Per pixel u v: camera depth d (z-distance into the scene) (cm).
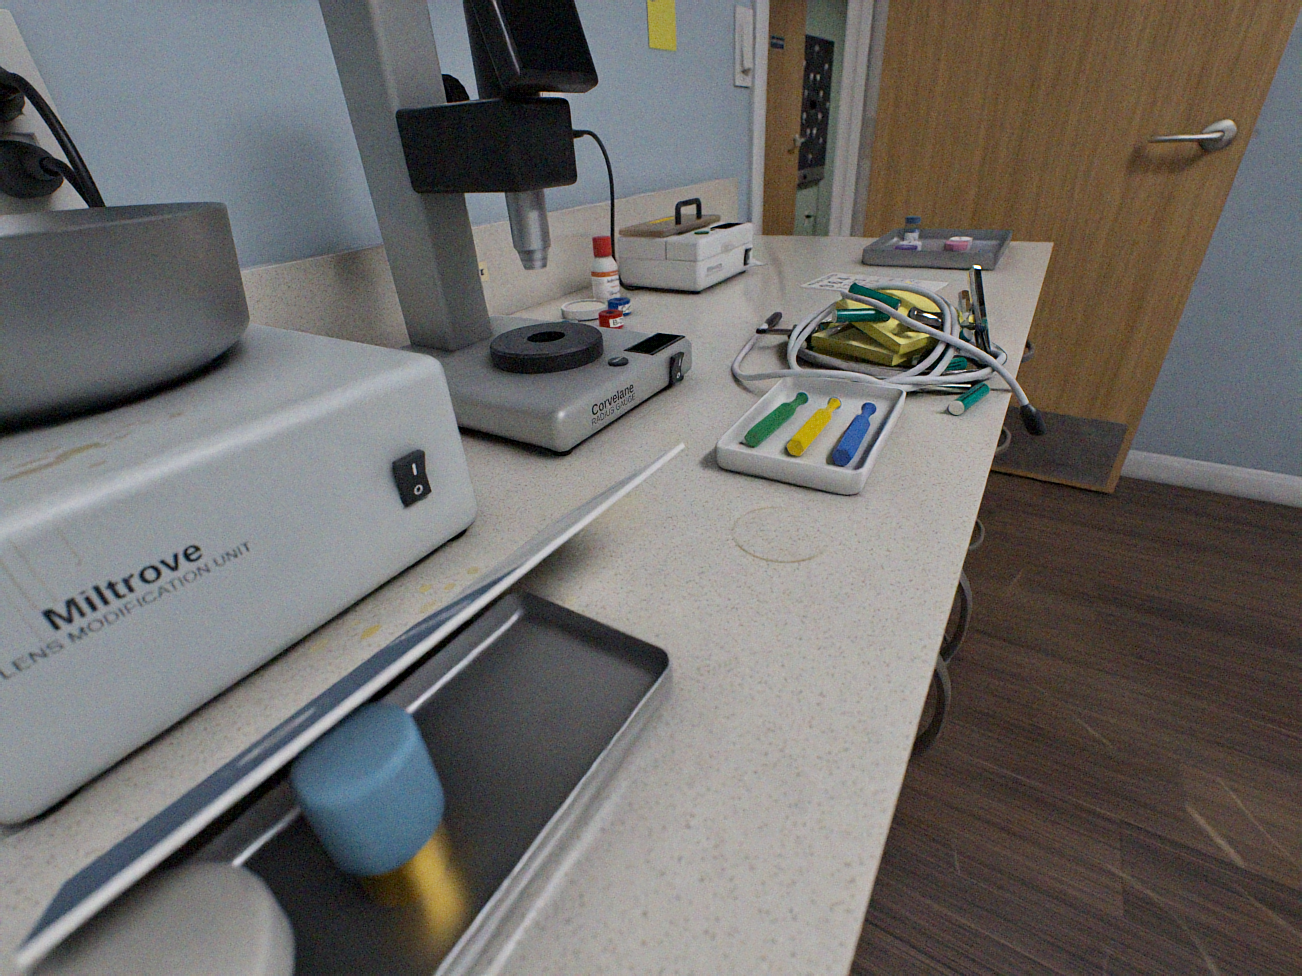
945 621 23.6
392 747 13.8
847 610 24.5
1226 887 94.2
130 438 19.9
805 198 500.6
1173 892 94.0
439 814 15.3
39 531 16.3
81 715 18.0
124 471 17.9
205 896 12.7
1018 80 158.3
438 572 28.2
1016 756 115.4
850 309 45.8
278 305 49.0
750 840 16.8
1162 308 162.8
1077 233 165.7
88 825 18.3
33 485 17.3
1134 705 123.8
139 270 20.8
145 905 12.6
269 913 12.5
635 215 87.1
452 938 14.7
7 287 18.2
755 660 22.5
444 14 57.7
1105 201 159.5
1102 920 91.3
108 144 39.8
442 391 26.7
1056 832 102.8
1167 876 96.0
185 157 43.4
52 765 17.7
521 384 40.0
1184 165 148.3
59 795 18.1
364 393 23.6
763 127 117.4
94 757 18.6
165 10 40.7
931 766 114.6
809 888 15.6
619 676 21.6
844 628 23.6
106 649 18.2
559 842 16.4
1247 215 159.0
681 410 43.3
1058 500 190.5
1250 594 149.6
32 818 18.4
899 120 176.8
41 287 18.8
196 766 19.8
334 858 14.1
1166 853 99.0
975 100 165.1
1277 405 173.2
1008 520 182.7
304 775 13.3
